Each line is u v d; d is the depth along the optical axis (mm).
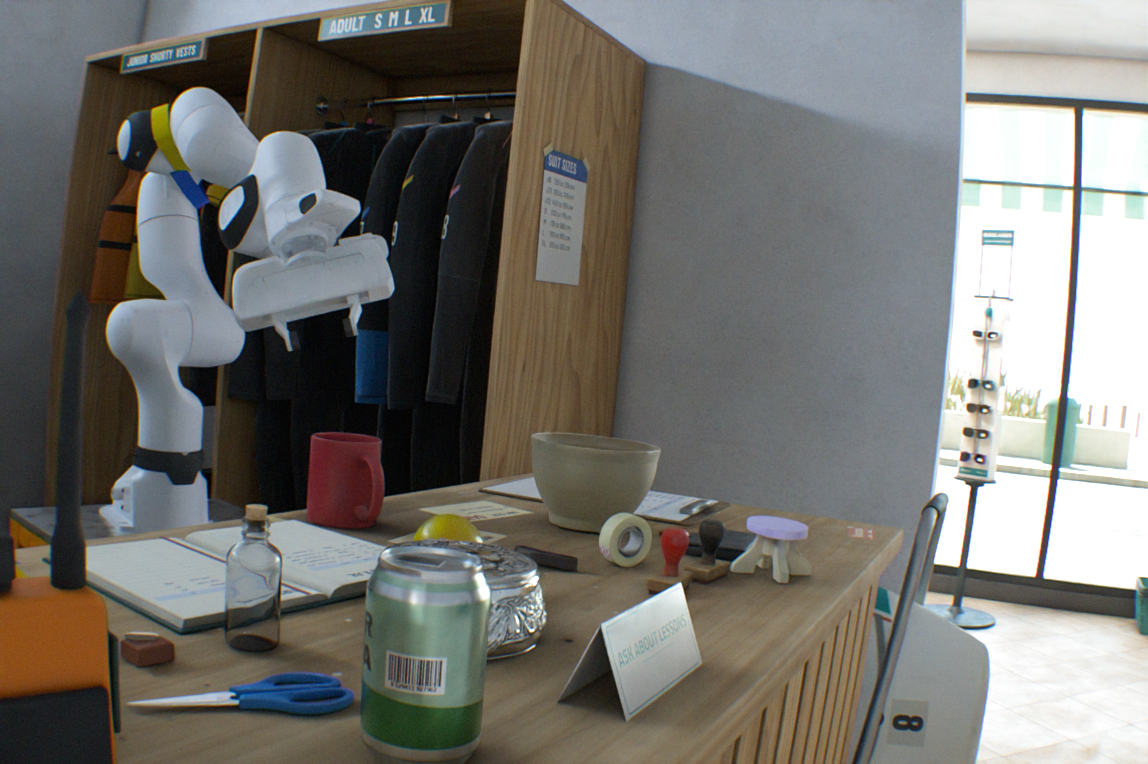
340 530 1047
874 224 2291
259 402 2441
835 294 2335
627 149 2517
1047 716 2925
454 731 480
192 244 1568
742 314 2446
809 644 822
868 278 2297
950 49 2199
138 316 1456
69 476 325
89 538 1412
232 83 3079
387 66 2777
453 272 2107
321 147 2380
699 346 2498
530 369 2173
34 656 305
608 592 900
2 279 3181
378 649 479
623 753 534
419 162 2157
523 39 2039
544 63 2095
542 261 2170
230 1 3357
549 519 1208
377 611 480
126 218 2852
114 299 2853
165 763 444
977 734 1544
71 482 325
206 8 3420
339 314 2529
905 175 2255
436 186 2200
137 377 1493
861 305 2305
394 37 2467
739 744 746
